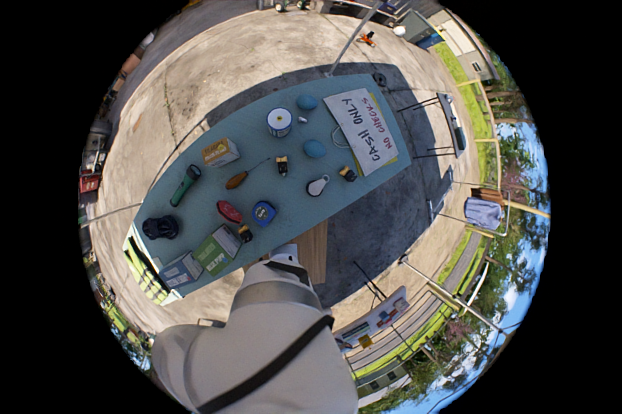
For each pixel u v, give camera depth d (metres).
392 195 1.556
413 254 1.962
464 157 2.146
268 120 0.330
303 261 0.611
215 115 0.918
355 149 0.493
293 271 0.101
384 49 1.087
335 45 0.969
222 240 0.368
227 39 0.591
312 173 0.486
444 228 2.200
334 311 1.754
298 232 0.516
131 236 0.273
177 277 0.333
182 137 0.853
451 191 2.045
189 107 0.789
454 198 2.157
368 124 0.487
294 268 0.106
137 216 0.289
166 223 0.340
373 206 1.510
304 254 0.605
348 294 1.725
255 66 0.874
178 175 0.353
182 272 0.338
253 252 0.488
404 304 0.852
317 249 0.615
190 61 0.536
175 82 0.577
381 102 0.490
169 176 0.339
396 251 1.790
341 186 0.521
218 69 0.753
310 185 0.469
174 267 0.325
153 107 0.546
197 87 0.744
